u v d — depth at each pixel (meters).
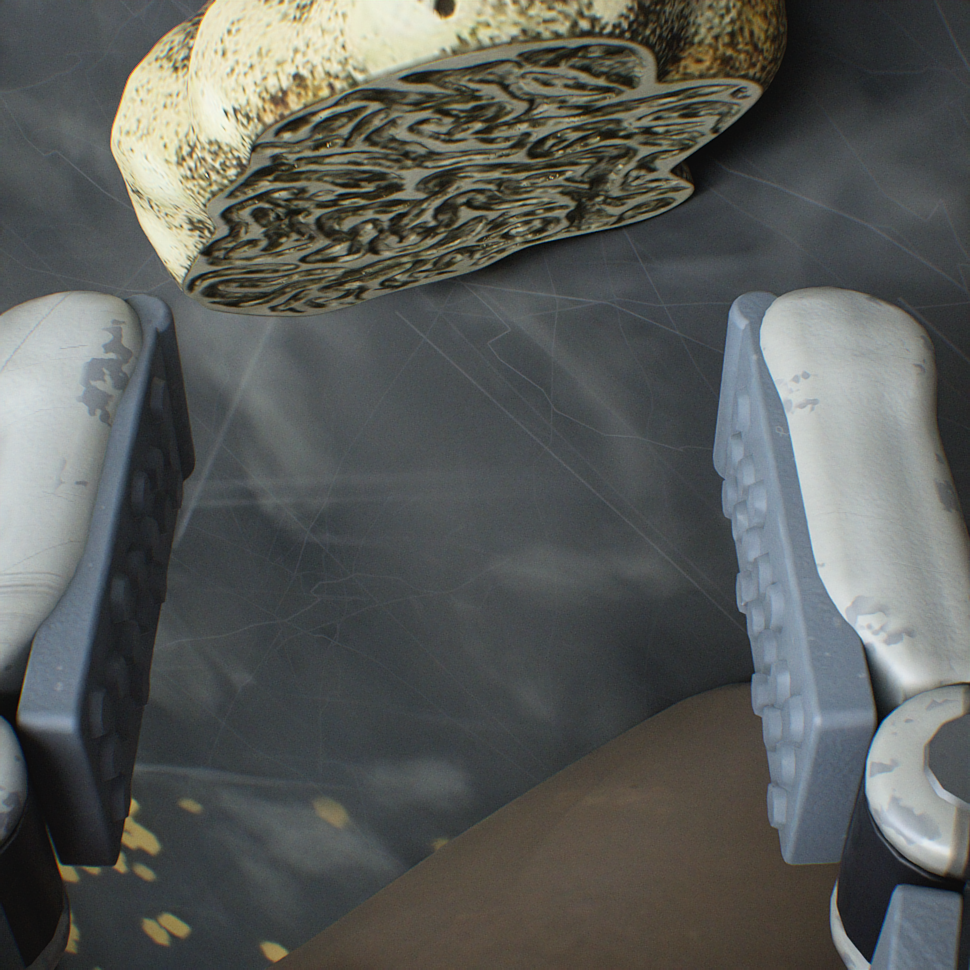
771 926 0.146
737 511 0.126
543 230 0.166
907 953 0.093
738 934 0.145
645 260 0.172
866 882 0.104
